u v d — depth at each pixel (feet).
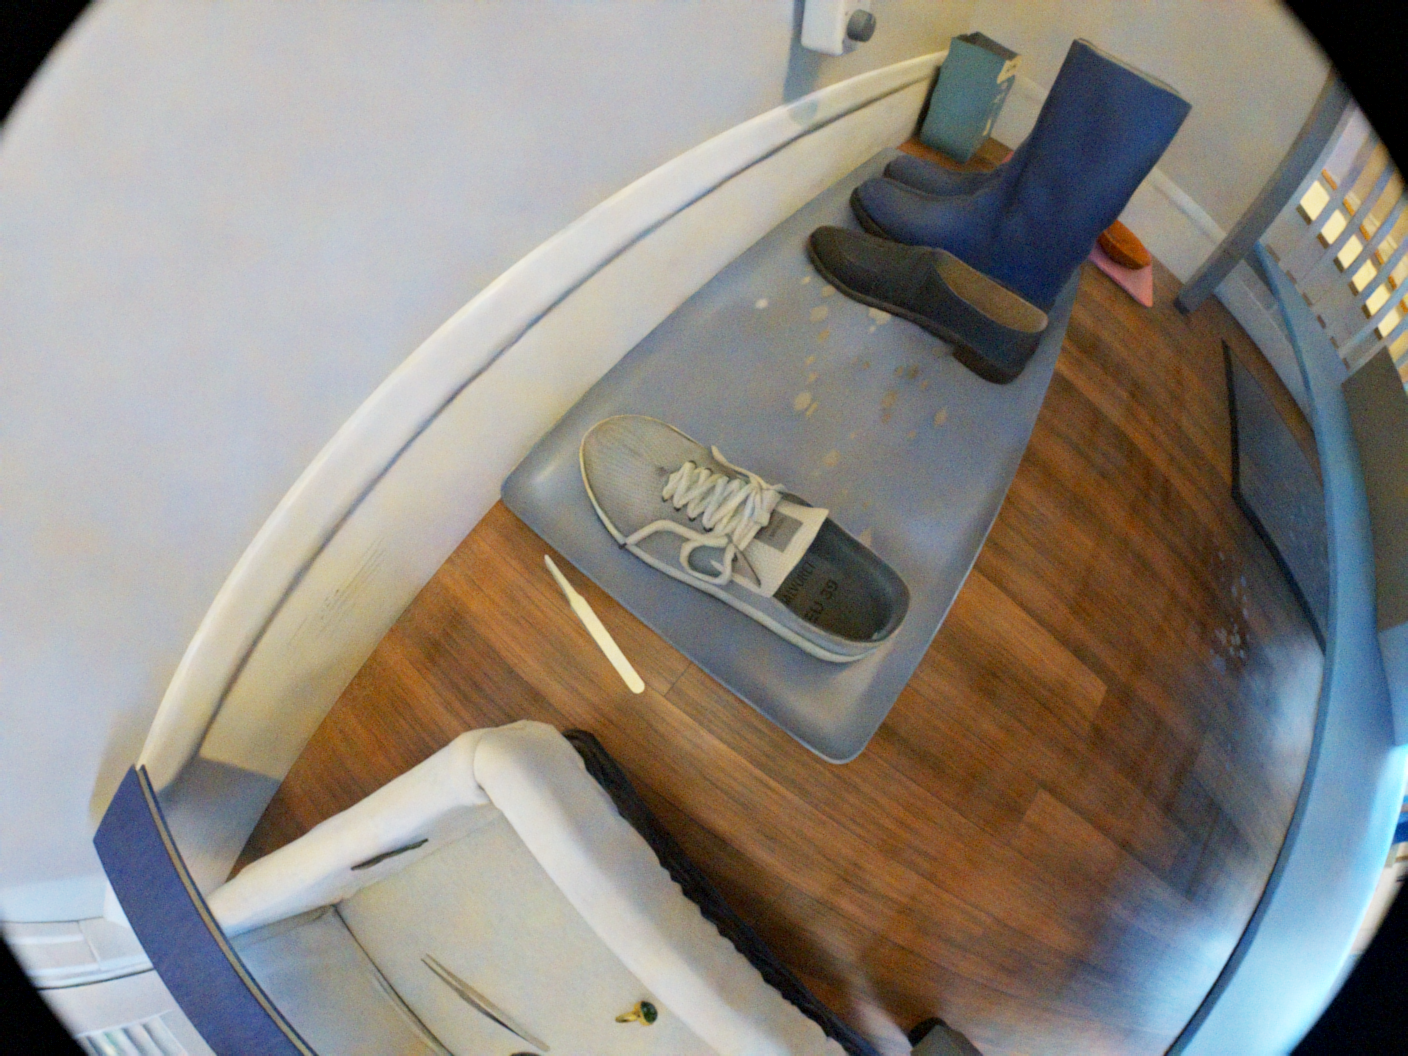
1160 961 0.700
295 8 0.195
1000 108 1.758
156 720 0.554
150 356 0.346
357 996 0.637
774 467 1.282
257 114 0.277
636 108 0.778
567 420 1.274
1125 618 1.151
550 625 1.164
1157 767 0.986
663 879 0.595
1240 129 0.690
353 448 0.773
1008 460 1.272
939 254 1.298
